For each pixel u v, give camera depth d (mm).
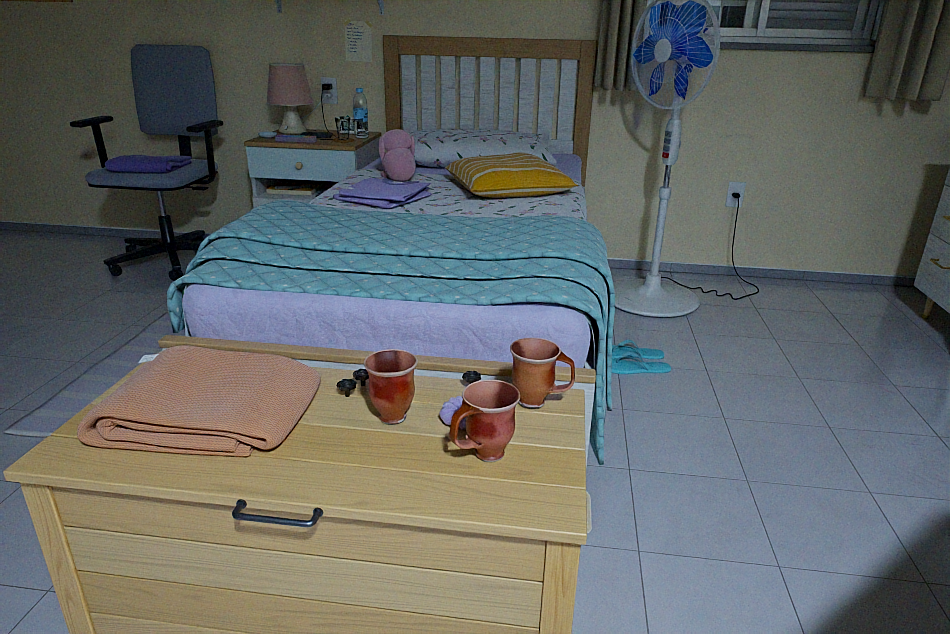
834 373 2365
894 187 3008
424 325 1423
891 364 2437
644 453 1903
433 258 1635
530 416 1220
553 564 992
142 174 2930
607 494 1734
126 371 2263
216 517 1053
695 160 3076
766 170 3052
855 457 1905
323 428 1171
